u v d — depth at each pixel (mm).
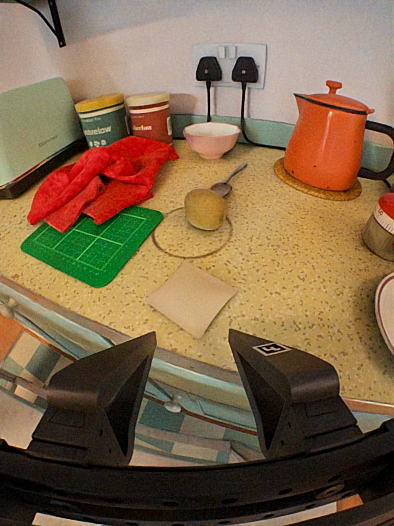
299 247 239
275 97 379
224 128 412
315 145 277
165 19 312
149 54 375
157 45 357
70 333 302
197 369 176
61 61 415
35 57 412
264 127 420
